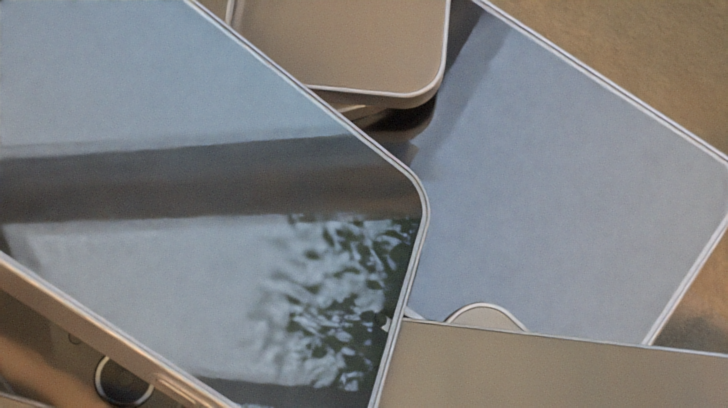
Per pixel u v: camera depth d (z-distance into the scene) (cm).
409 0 36.4
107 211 28.7
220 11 34.9
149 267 28.9
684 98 46.8
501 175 36.9
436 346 33.3
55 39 29.2
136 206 29.2
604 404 32.7
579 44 46.9
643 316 36.0
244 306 30.2
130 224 29.0
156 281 28.9
